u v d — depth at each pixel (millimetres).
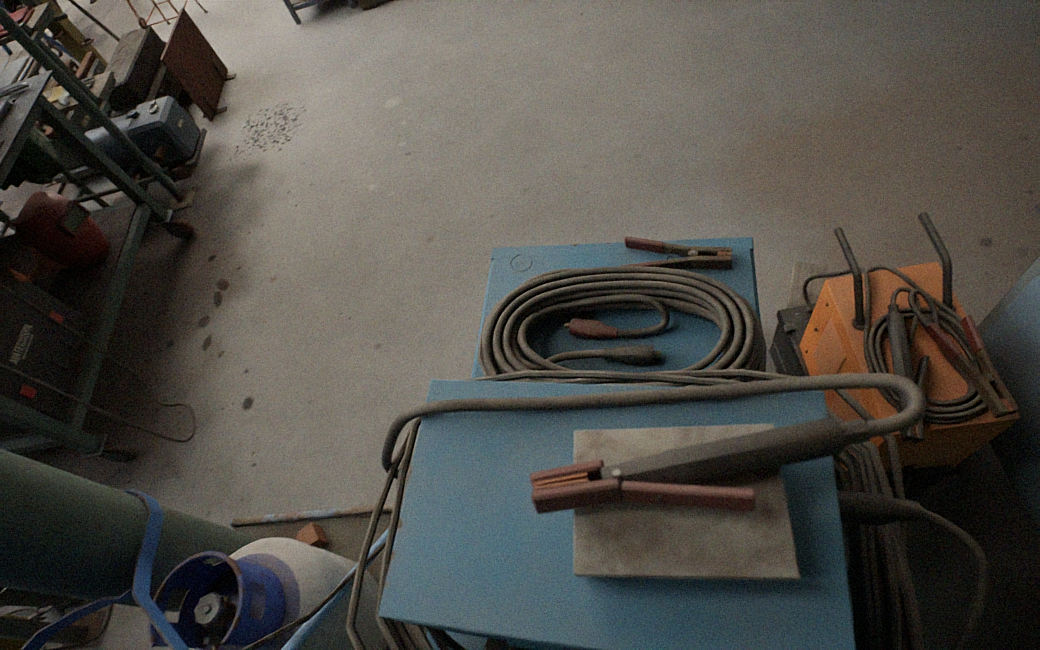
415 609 536
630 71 2641
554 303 1056
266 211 2725
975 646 1320
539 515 555
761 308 1891
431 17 3273
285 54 3440
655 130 2413
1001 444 1255
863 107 2223
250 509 1943
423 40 3168
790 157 2180
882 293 1196
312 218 2623
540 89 2721
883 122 2164
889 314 1124
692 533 475
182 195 2900
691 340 1005
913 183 1998
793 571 444
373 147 2785
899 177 2024
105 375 2422
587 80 2677
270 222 2677
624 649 482
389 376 2089
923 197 1961
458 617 524
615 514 497
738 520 472
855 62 2354
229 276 2555
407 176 2620
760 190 2133
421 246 2379
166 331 2471
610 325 1057
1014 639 1308
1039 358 1092
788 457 465
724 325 930
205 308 2487
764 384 550
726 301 948
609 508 501
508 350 997
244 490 1986
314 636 1242
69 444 1962
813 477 516
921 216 1174
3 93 2074
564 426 595
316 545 1785
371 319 2243
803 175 2124
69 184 3265
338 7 3588
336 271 2418
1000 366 1210
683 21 2741
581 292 1041
